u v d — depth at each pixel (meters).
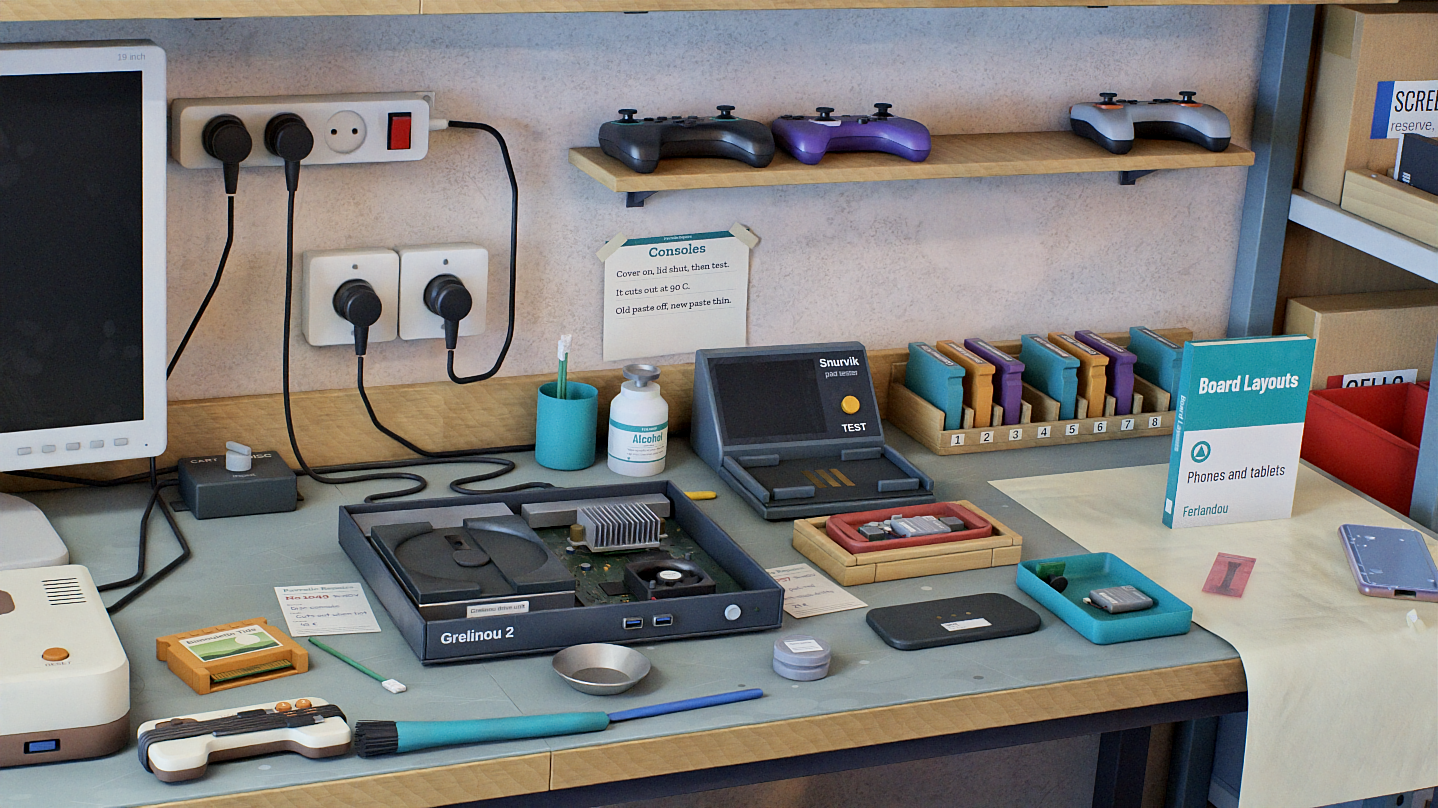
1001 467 2.512
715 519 2.330
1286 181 2.716
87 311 2.122
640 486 2.293
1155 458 2.567
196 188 2.294
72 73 2.055
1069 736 2.117
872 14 2.513
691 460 2.474
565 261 2.464
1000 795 2.888
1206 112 2.596
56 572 1.946
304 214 2.342
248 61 2.277
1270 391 2.371
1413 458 2.592
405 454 2.422
